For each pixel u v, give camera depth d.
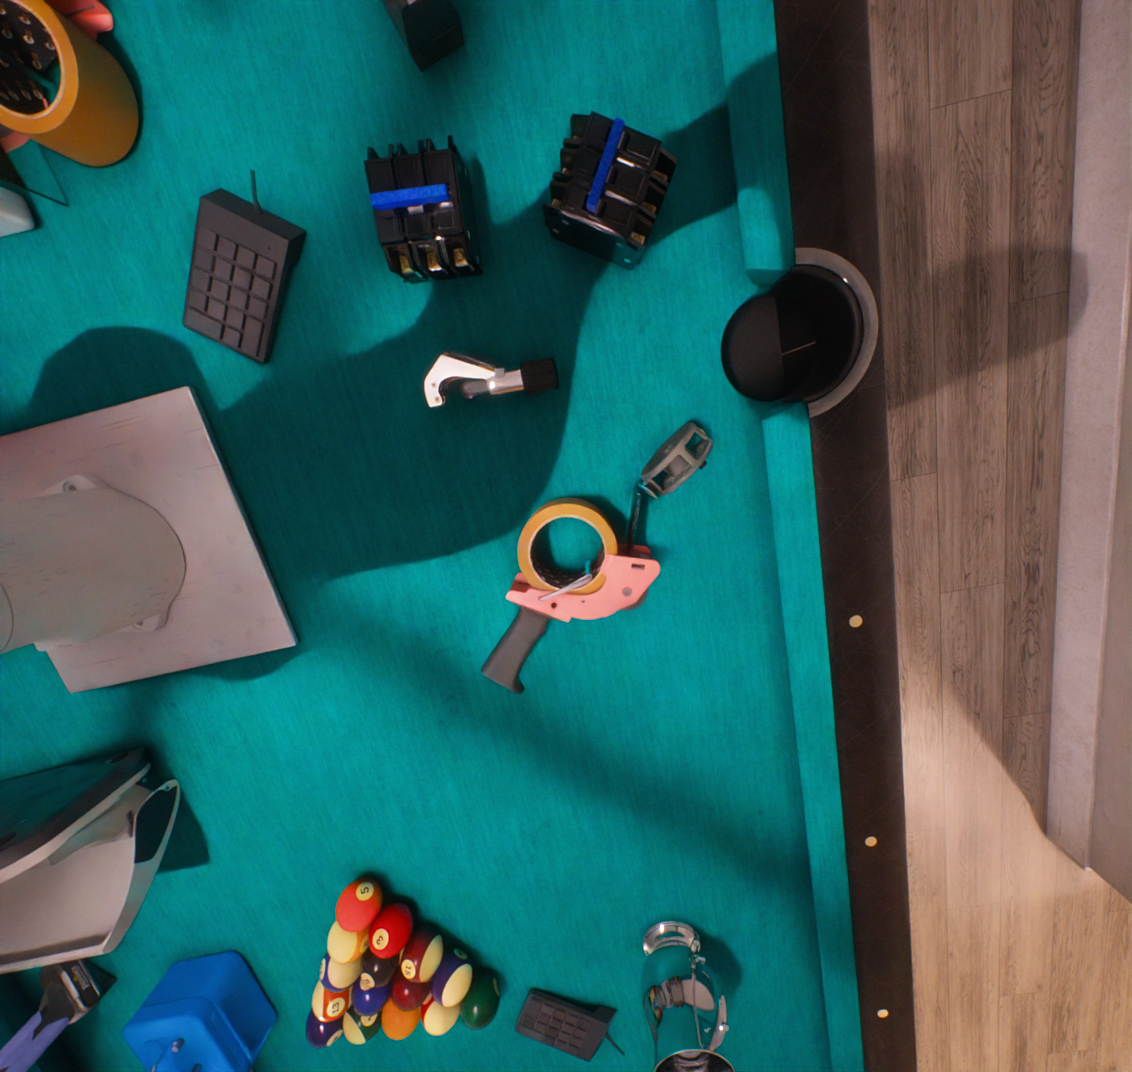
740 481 0.464
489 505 0.477
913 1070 0.615
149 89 0.396
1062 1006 1.623
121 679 0.528
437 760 0.555
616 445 0.459
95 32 0.383
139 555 0.449
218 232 0.406
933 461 1.180
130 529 0.449
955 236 1.057
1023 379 1.127
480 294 0.428
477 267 0.406
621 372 0.442
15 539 0.373
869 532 0.433
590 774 0.554
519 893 0.602
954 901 1.523
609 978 0.634
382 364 0.446
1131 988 1.595
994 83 0.986
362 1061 0.689
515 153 0.400
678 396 0.446
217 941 0.637
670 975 0.539
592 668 0.519
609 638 0.510
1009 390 1.134
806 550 0.438
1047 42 0.966
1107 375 1.033
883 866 0.526
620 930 0.613
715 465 0.461
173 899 0.620
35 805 0.480
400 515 0.482
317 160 0.405
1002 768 1.395
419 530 0.485
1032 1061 1.693
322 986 0.600
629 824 0.570
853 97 0.353
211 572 0.493
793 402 0.425
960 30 0.965
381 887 0.590
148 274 0.432
